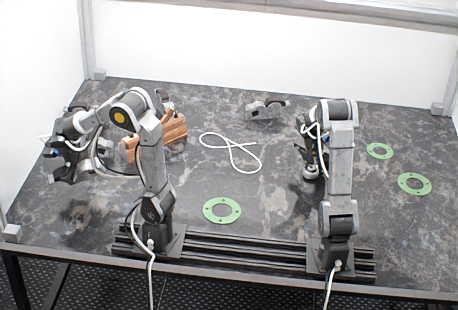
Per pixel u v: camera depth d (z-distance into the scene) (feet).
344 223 4.888
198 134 6.737
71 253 5.248
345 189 4.850
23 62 5.594
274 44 7.143
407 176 6.306
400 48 6.978
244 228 5.583
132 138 6.199
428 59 7.018
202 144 6.591
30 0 5.562
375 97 7.422
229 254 5.290
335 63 7.203
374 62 7.132
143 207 4.934
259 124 6.953
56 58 6.479
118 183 6.001
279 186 6.089
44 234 5.378
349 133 4.747
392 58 7.070
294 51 7.169
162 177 4.870
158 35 7.237
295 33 7.025
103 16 7.155
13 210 5.603
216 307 7.729
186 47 7.297
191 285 8.005
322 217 4.908
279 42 7.120
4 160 5.408
